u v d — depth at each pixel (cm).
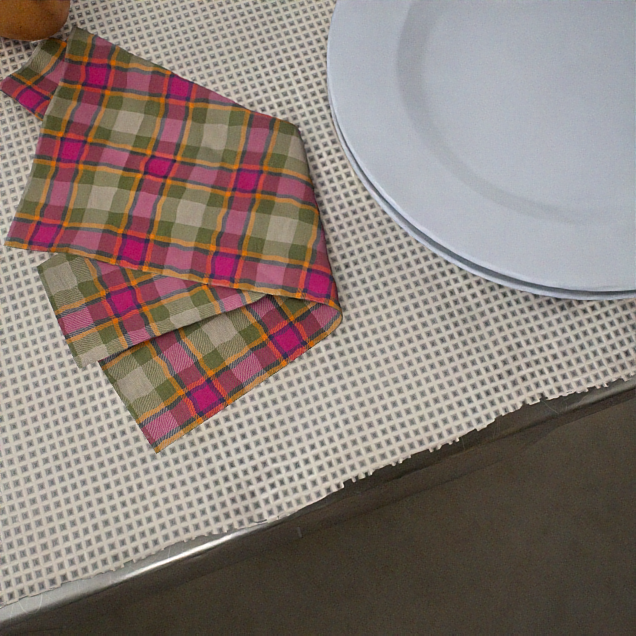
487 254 44.3
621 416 137.0
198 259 48.0
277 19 54.7
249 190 49.1
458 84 50.6
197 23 54.7
